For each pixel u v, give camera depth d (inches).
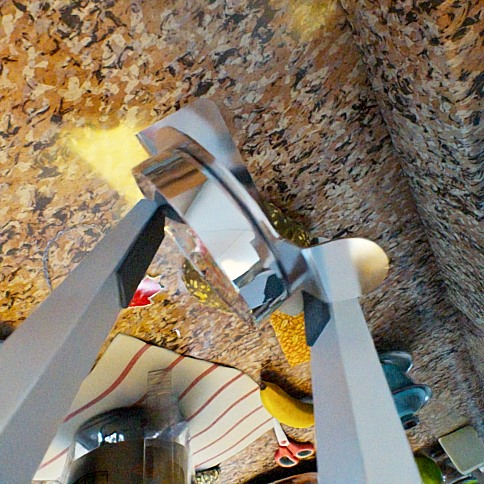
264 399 14.56
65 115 7.07
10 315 9.97
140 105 7.29
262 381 14.81
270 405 14.57
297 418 15.91
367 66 7.62
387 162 9.71
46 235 8.66
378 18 6.08
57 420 2.20
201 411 16.10
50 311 2.19
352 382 2.20
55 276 9.49
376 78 7.61
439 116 6.40
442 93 5.87
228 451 19.74
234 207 2.66
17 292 9.53
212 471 20.28
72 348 2.19
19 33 6.09
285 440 19.99
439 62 5.42
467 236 8.86
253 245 2.69
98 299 2.46
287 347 13.49
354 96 8.26
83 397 13.23
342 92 8.13
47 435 2.10
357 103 8.39
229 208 2.65
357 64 7.81
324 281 2.38
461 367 20.16
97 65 6.66
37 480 16.58
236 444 19.40
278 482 24.77
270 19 6.85
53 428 2.16
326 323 2.81
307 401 18.16
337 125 8.64
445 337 17.29
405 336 16.26
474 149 6.33
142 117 7.44
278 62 7.39
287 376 16.00
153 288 10.49
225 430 17.94
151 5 6.28
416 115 7.13
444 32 4.93
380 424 1.99
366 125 8.83
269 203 9.35
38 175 7.70
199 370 13.90
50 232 8.63
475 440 26.87
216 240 2.56
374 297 13.68
